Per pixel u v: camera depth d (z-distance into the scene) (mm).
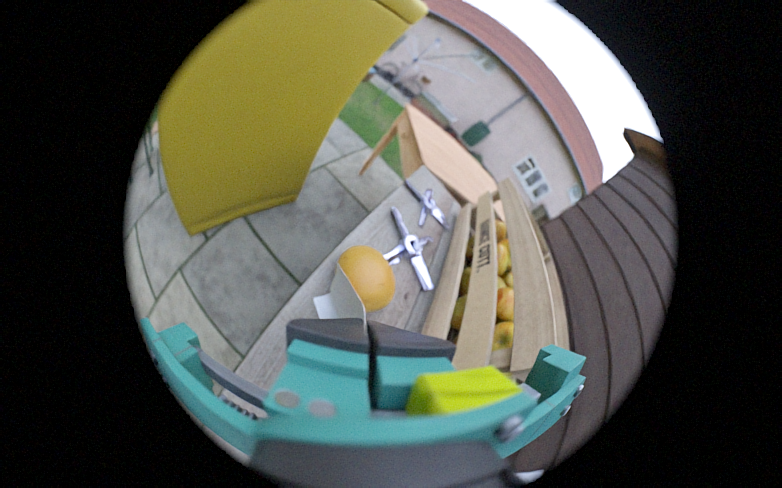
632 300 147
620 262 255
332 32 260
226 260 624
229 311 534
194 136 214
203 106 169
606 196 427
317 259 1018
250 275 700
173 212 387
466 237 384
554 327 103
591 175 3916
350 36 308
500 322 276
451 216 518
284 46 218
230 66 142
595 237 423
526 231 230
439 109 4310
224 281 576
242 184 598
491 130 4731
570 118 3551
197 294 422
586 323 284
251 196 711
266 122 445
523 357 107
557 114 3351
